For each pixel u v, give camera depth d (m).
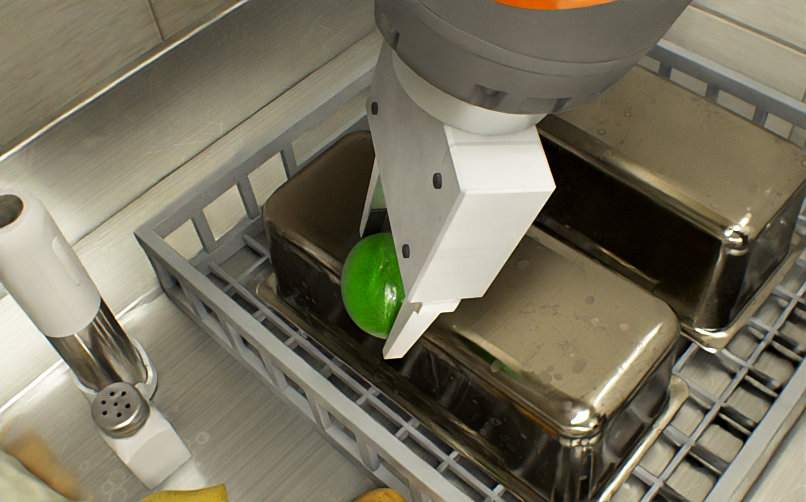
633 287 0.558
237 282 0.746
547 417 0.510
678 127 0.650
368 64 0.794
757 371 0.636
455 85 0.244
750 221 0.584
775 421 0.520
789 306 0.672
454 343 0.546
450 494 0.513
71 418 0.687
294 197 0.640
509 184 0.276
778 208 0.598
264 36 0.847
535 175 0.281
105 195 0.798
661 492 0.588
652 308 0.544
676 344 0.547
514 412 0.533
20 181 0.714
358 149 0.668
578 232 0.707
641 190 0.622
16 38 0.653
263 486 0.633
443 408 0.612
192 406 0.685
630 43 0.224
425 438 0.630
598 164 0.642
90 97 0.727
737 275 0.610
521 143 0.287
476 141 0.283
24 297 0.548
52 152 0.724
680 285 0.646
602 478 0.571
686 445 0.604
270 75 0.884
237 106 0.872
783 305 0.691
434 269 0.319
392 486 0.601
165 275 0.727
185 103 0.814
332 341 0.690
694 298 0.642
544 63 0.225
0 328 0.739
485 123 0.279
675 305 0.665
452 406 0.598
